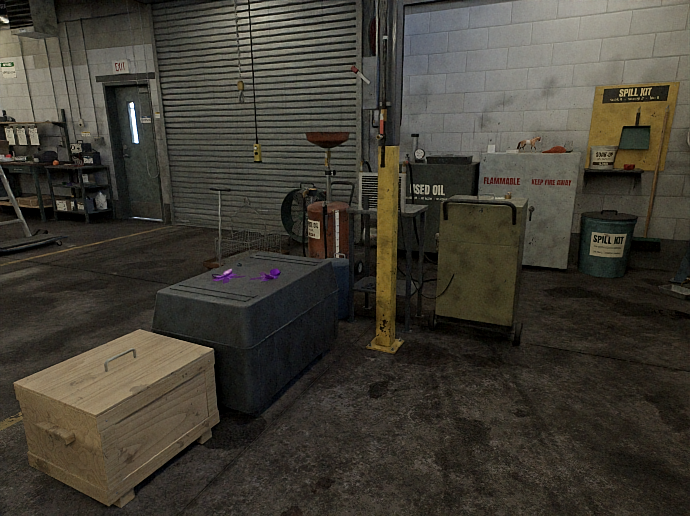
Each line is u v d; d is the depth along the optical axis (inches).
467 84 194.55
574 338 121.75
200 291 88.68
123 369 73.70
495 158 179.60
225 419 88.11
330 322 110.62
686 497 69.51
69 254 212.03
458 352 114.16
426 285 164.75
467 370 105.50
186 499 69.16
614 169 172.52
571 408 91.06
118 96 285.93
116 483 66.19
